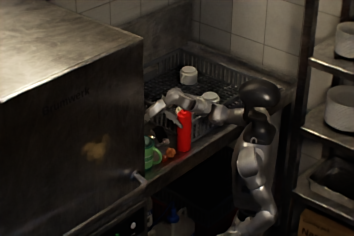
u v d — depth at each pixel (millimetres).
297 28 3096
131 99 2167
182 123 2617
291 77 3203
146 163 2541
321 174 3074
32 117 1860
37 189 1972
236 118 2495
